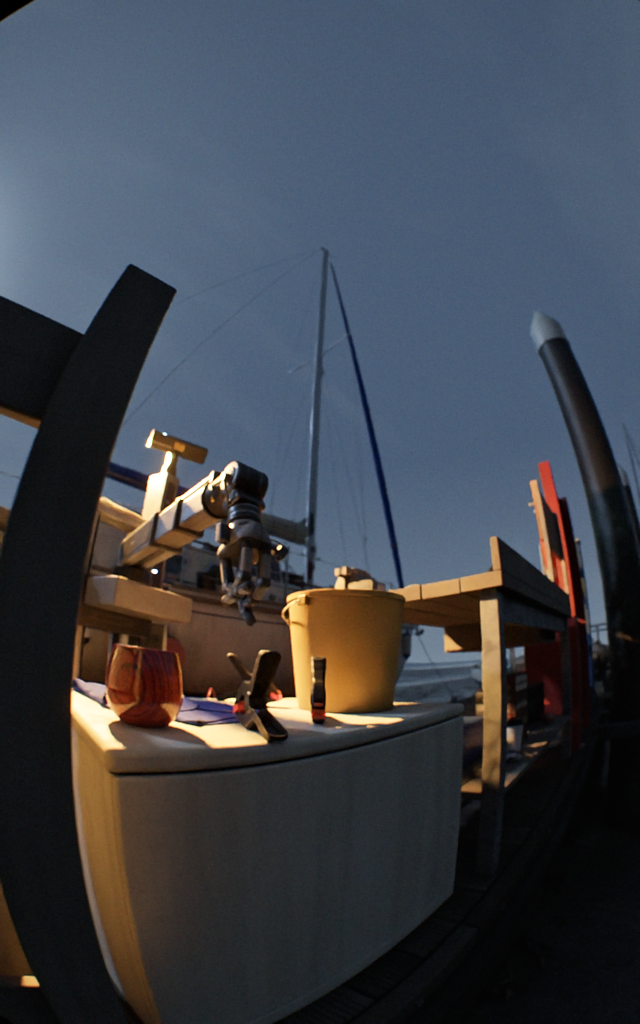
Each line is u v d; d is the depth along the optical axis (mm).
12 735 137
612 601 2585
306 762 421
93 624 1053
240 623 3281
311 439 6958
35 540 183
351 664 717
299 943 294
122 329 256
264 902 296
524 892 571
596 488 2918
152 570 1328
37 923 83
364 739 510
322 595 762
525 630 1501
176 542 923
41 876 107
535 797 1120
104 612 1106
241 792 342
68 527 202
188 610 1270
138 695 369
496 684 840
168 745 316
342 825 427
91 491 220
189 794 299
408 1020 212
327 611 752
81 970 78
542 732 1343
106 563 2900
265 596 4160
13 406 211
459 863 729
